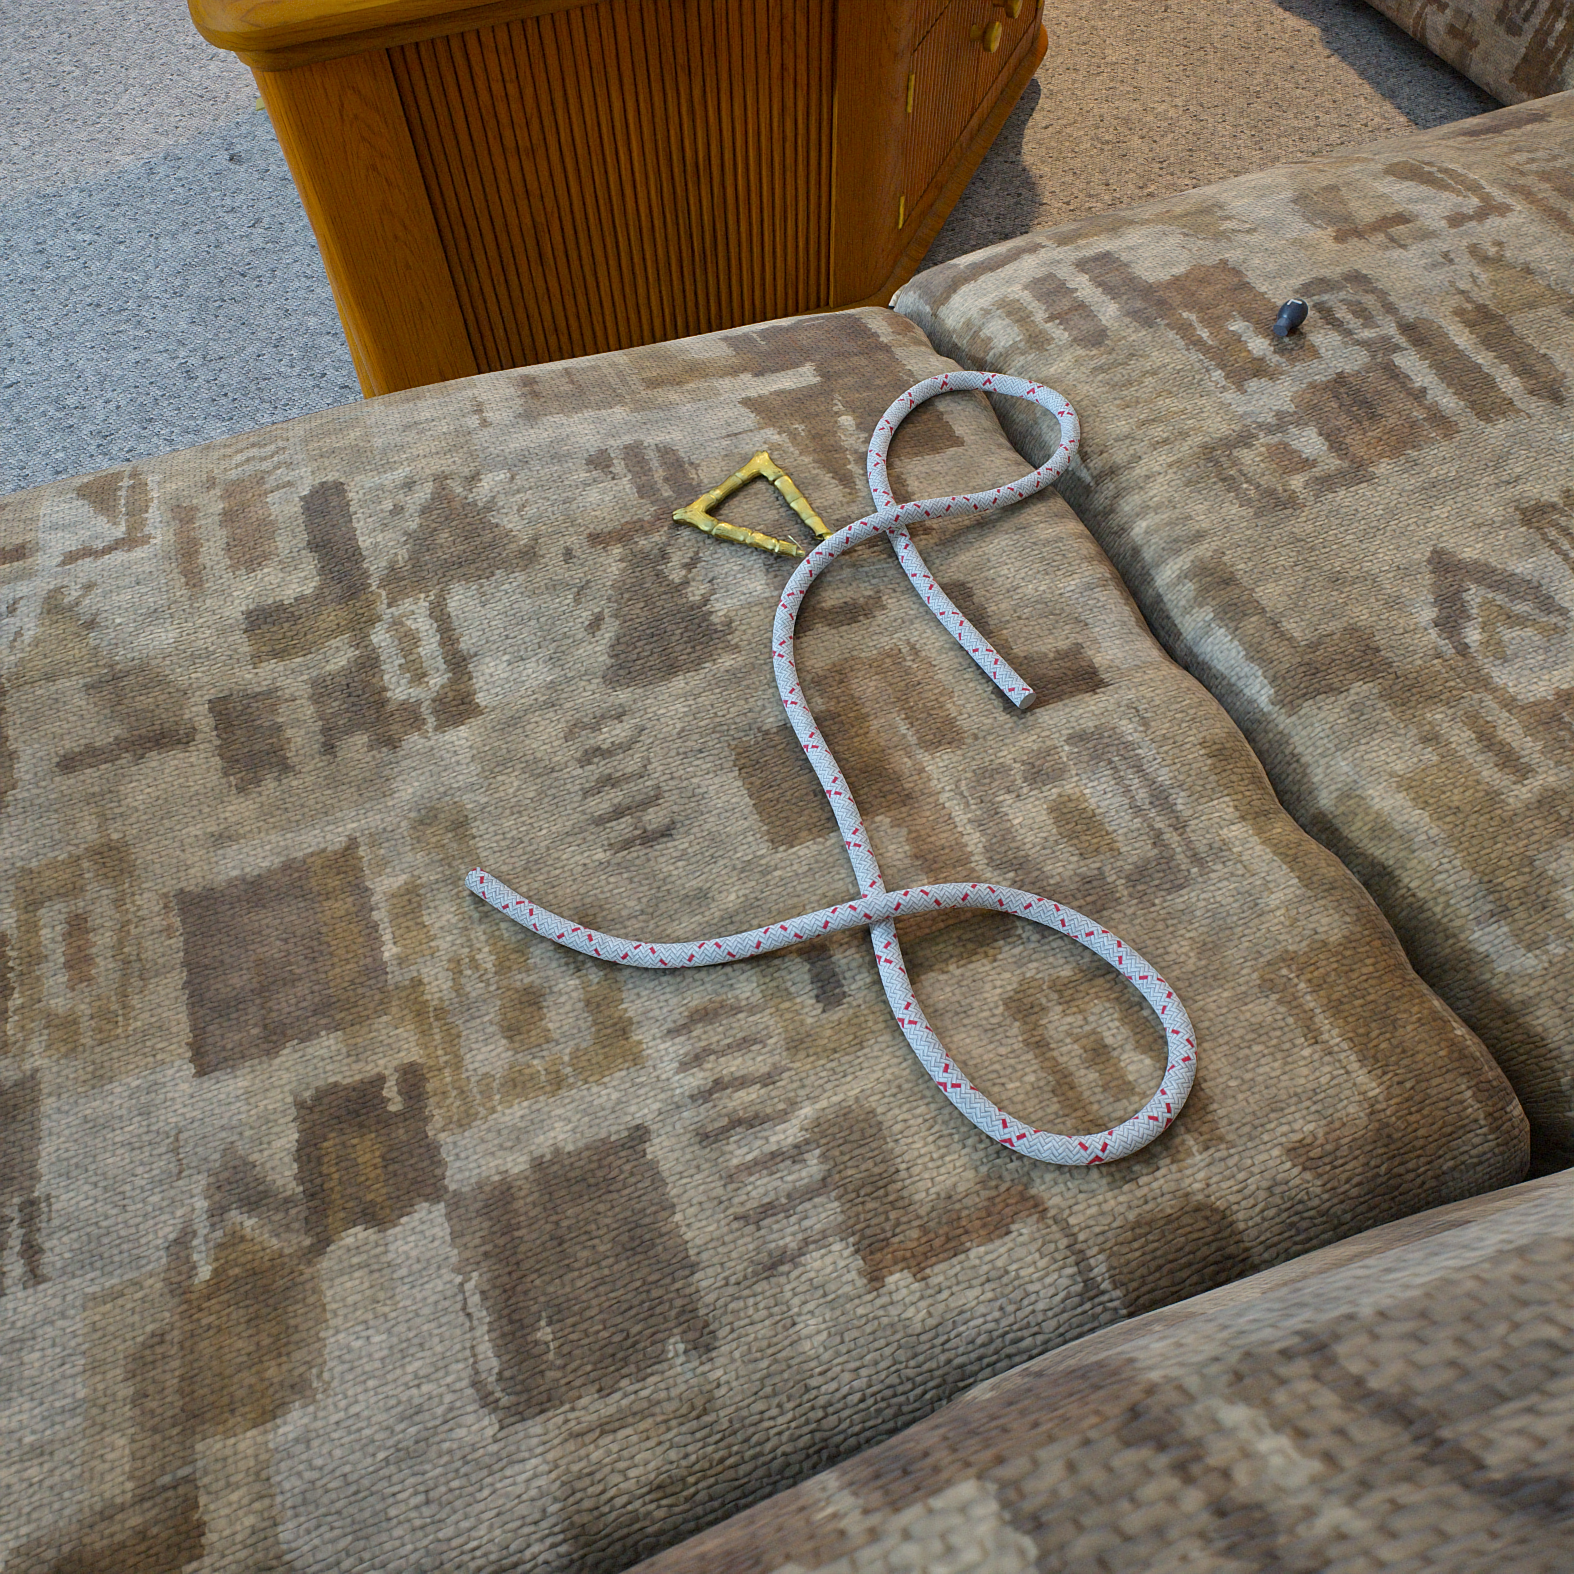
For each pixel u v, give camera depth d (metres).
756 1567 0.133
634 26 0.986
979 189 1.514
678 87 1.042
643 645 0.570
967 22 1.270
